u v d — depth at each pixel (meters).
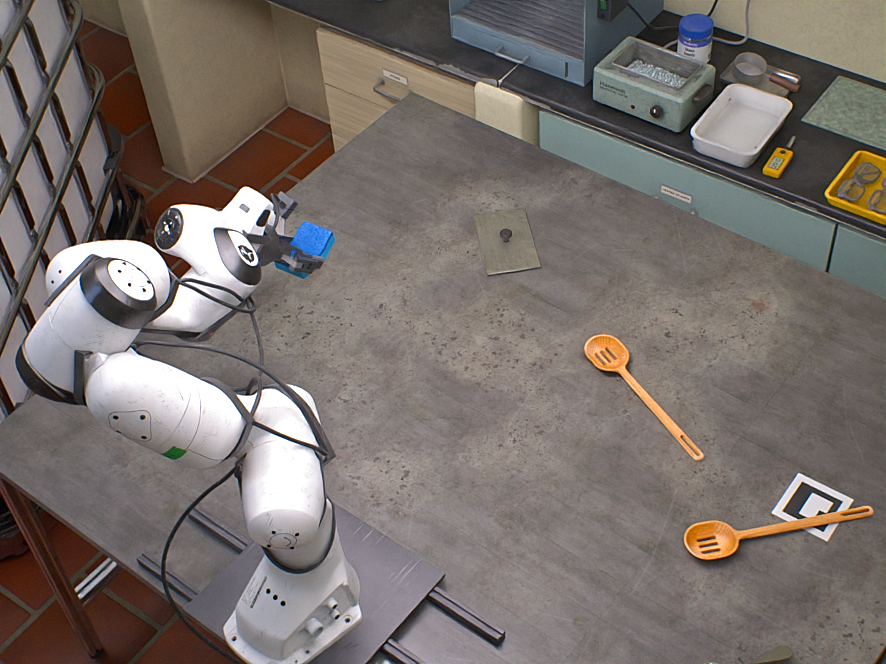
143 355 1.783
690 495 2.187
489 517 2.181
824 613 2.023
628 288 2.521
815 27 2.831
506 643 2.020
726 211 2.746
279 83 4.123
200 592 2.084
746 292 2.496
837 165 2.642
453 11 2.979
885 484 2.178
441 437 2.301
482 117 2.982
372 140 2.874
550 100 2.845
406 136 2.876
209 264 2.033
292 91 4.145
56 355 1.675
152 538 2.192
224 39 3.828
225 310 2.070
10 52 2.927
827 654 1.976
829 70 2.855
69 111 3.280
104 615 2.959
